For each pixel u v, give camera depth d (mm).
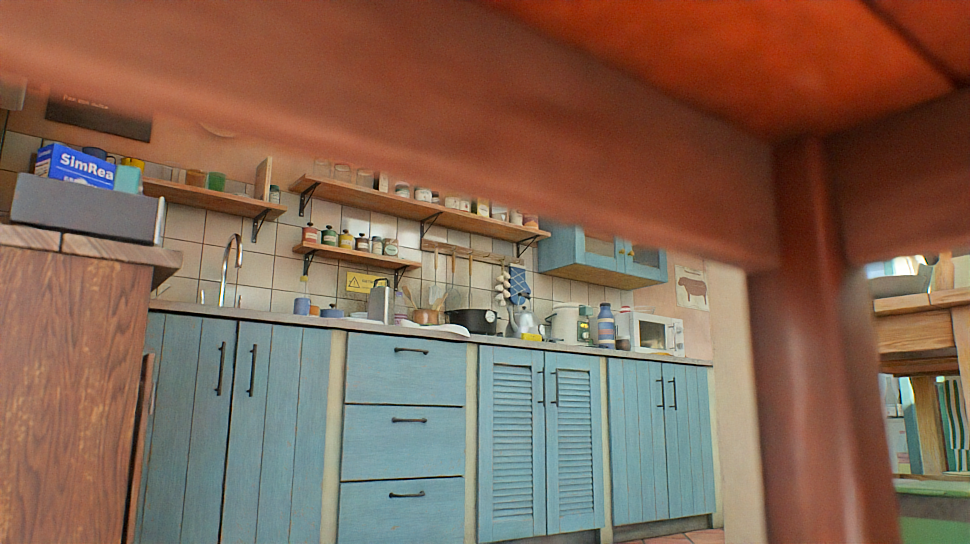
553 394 2852
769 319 443
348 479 2211
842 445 395
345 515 2182
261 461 2048
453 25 296
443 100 284
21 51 190
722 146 421
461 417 2537
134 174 1212
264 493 2034
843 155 438
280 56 240
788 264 438
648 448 3169
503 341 2721
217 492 1951
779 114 422
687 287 4601
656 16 322
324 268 2926
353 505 2205
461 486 2480
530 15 323
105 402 1089
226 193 2523
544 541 2739
